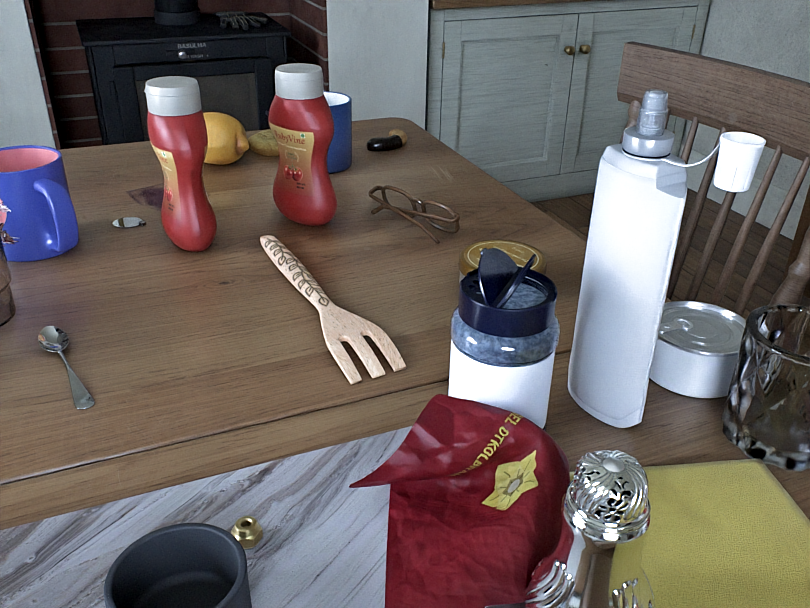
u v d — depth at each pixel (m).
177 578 0.460
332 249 0.877
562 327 0.737
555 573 0.405
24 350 0.686
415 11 2.464
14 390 0.635
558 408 0.626
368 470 0.554
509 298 0.527
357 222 0.944
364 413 0.616
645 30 2.867
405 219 0.955
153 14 2.542
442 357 0.688
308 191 0.900
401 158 1.154
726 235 2.779
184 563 0.458
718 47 2.936
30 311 0.745
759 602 0.460
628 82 1.217
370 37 2.446
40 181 0.801
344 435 0.591
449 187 1.053
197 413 0.612
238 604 0.410
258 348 0.695
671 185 0.515
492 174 2.890
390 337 0.715
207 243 0.851
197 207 0.831
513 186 2.954
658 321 0.554
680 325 0.658
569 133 2.940
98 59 2.166
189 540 0.450
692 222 1.160
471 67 2.665
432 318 0.747
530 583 0.430
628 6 2.786
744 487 0.542
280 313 0.750
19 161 0.867
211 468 0.557
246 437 0.587
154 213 0.957
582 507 0.376
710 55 2.979
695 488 0.540
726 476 0.551
